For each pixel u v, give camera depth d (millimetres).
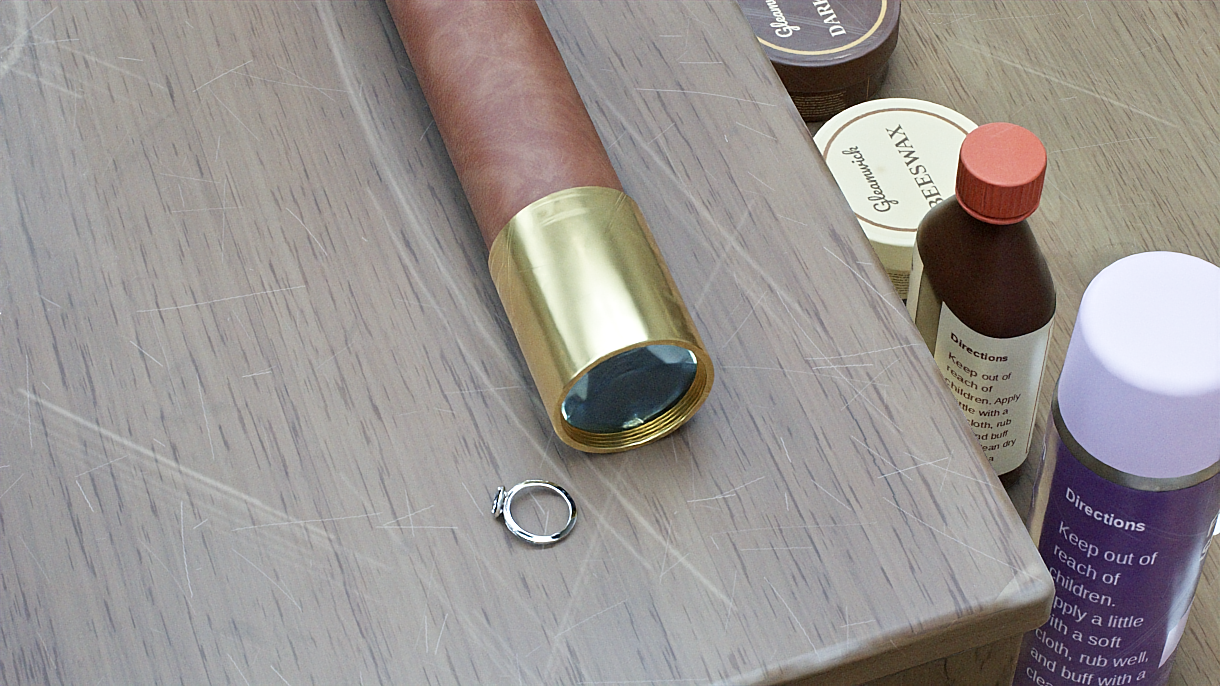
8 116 861
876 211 1134
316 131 855
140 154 850
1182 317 872
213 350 800
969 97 1231
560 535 756
